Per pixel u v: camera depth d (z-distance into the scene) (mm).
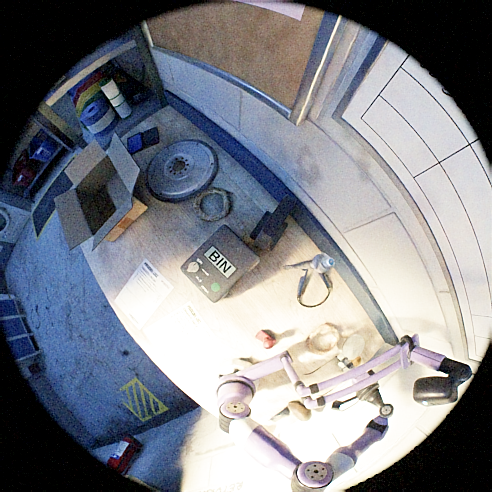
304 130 289
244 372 442
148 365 1300
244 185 590
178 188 565
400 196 216
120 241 550
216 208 577
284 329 546
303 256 574
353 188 302
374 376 248
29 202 1288
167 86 520
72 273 1341
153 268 545
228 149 570
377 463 172
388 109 129
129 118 610
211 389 510
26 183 1117
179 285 546
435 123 91
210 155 590
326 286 558
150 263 546
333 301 563
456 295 178
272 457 176
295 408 477
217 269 447
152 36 241
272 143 402
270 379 524
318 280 568
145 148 589
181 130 607
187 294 544
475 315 142
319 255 290
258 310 549
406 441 174
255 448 202
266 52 169
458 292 173
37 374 1012
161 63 383
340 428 368
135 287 534
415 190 176
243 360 529
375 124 162
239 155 545
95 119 477
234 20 129
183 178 569
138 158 586
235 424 266
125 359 1289
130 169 418
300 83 190
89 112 461
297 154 364
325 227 494
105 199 558
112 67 635
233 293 552
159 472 450
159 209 568
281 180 510
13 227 1133
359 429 317
